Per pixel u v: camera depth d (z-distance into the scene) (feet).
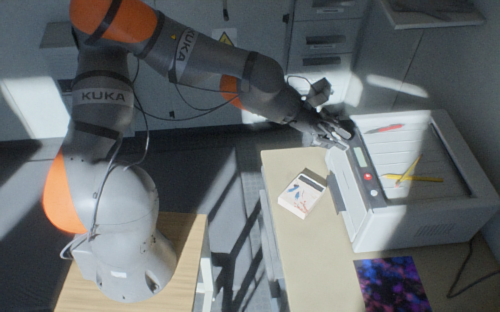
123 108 2.976
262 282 6.325
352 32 6.646
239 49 3.168
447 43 4.468
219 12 6.093
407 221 3.545
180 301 3.757
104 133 2.908
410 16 3.845
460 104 4.329
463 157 3.835
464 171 3.728
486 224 4.073
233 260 6.533
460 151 3.882
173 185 7.440
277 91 3.210
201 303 6.103
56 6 5.730
